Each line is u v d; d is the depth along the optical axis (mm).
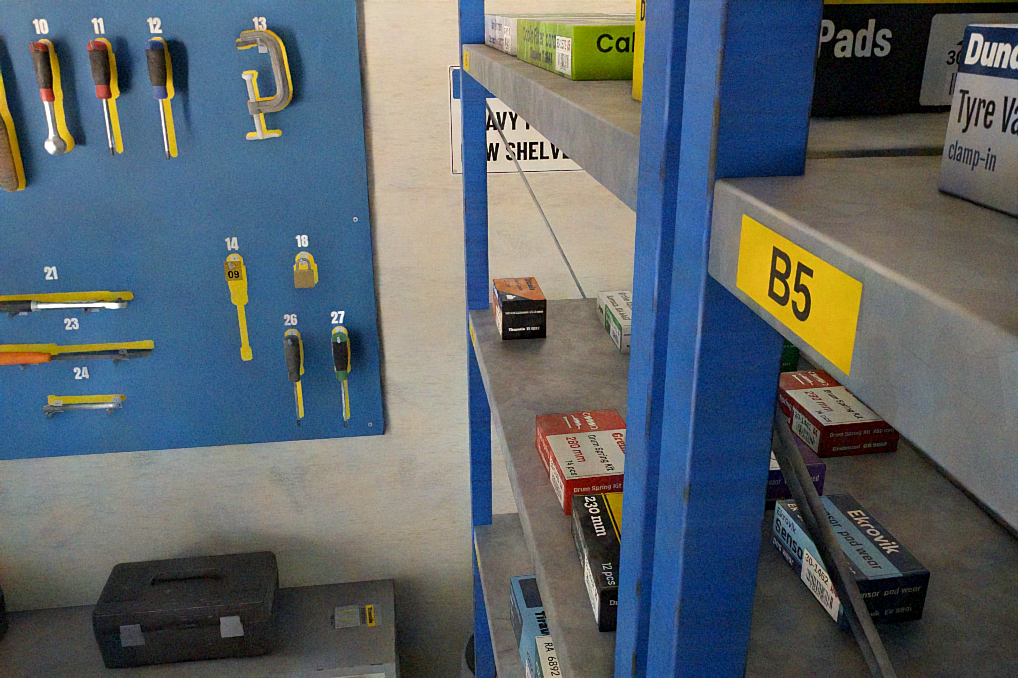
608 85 630
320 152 1744
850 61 443
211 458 1972
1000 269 199
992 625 684
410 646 2233
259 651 1892
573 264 1919
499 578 1395
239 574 1917
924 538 795
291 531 2067
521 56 883
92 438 1899
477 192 1323
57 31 1605
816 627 684
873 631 424
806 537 723
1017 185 241
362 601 2065
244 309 1840
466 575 2177
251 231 1783
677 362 347
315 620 2003
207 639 1859
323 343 1890
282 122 1714
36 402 1853
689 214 324
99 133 1678
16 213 1711
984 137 254
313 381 1919
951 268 200
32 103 1643
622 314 1246
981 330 168
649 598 433
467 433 2035
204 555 2060
